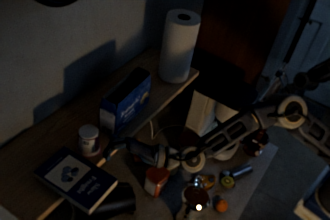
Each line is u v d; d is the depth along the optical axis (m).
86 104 1.122
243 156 1.709
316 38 3.321
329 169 1.420
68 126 1.043
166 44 1.182
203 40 1.793
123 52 1.271
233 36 1.688
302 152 3.081
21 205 0.839
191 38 1.152
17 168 0.913
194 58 1.881
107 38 1.143
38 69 0.938
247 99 1.493
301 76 1.347
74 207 1.385
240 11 1.605
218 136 0.988
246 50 1.687
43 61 0.939
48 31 0.903
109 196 1.278
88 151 0.961
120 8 1.126
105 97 0.999
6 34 0.796
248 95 1.514
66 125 1.045
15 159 0.932
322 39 3.296
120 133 1.052
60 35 0.948
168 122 1.807
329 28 3.213
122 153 1.617
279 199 2.679
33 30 0.858
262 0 1.524
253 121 0.995
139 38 1.322
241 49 1.699
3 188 0.865
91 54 1.110
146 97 1.121
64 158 0.930
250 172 1.621
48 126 1.032
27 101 0.960
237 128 0.997
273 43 1.606
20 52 0.856
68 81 1.074
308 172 2.921
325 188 1.237
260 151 1.736
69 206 1.385
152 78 1.268
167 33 1.159
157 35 1.437
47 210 0.842
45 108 1.041
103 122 1.019
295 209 1.290
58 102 1.081
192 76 1.311
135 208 1.296
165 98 1.198
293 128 1.026
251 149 1.695
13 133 0.972
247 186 1.580
